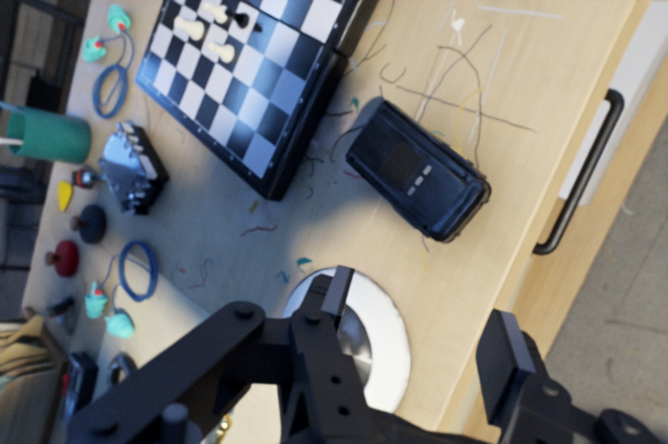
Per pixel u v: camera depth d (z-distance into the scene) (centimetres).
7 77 303.7
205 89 55.3
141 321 65.7
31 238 313.9
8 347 76.4
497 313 16.4
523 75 35.7
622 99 38.8
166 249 63.1
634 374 105.8
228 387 13.0
